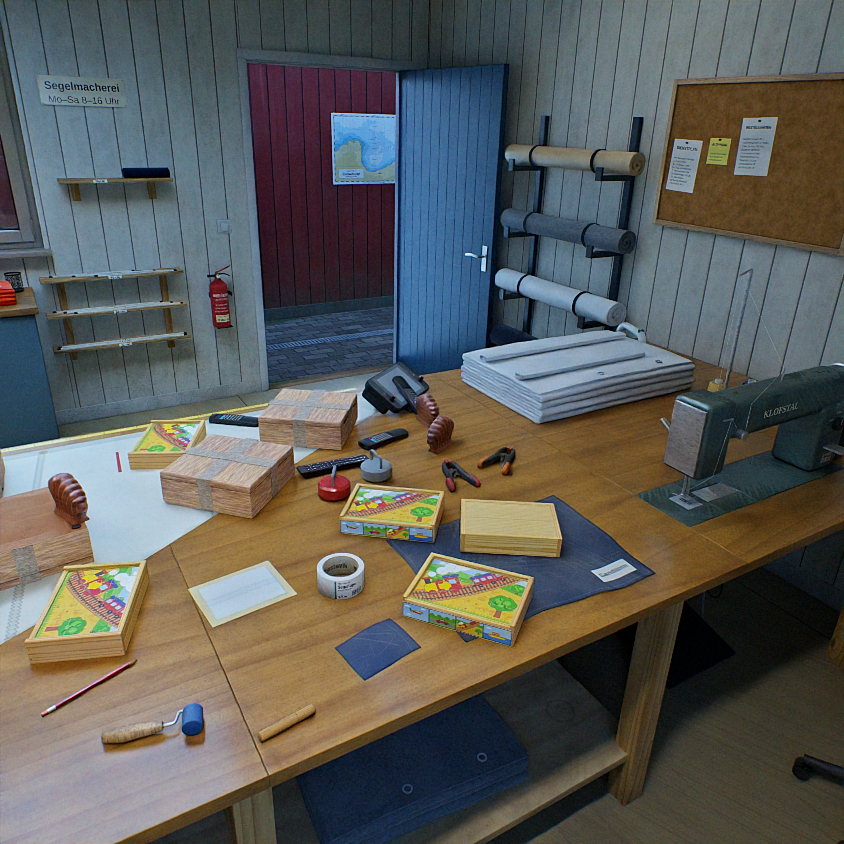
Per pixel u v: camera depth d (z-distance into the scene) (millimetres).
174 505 1822
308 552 1642
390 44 4356
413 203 4614
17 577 1489
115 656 1312
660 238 3168
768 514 1863
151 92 3784
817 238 2534
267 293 6313
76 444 2138
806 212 2551
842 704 2297
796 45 2490
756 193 2707
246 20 3894
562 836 1843
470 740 1780
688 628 2460
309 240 6336
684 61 2894
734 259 2861
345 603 1474
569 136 3545
